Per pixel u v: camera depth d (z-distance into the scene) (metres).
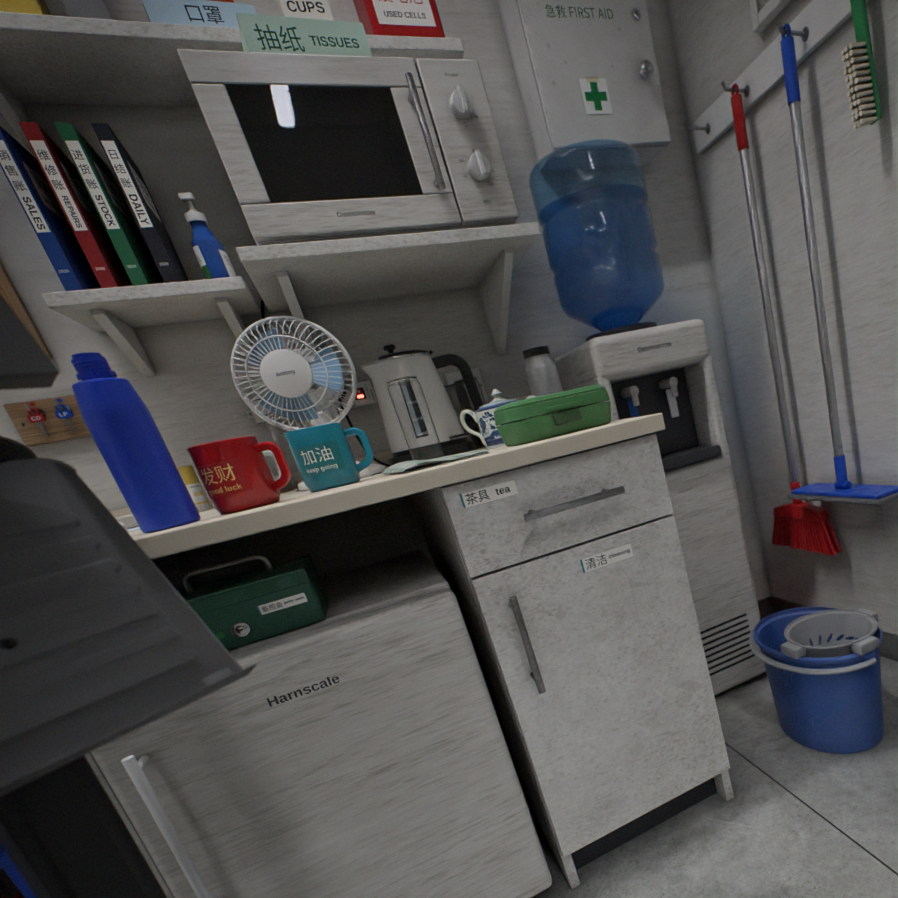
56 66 1.086
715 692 1.669
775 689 1.413
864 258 1.341
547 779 1.057
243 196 1.018
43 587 0.506
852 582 1.726
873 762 1.291
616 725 1.100
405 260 1.198
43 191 1.098
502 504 0.942
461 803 0.993
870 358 1.413
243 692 0.830
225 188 1.299
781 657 1.312
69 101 1.177
